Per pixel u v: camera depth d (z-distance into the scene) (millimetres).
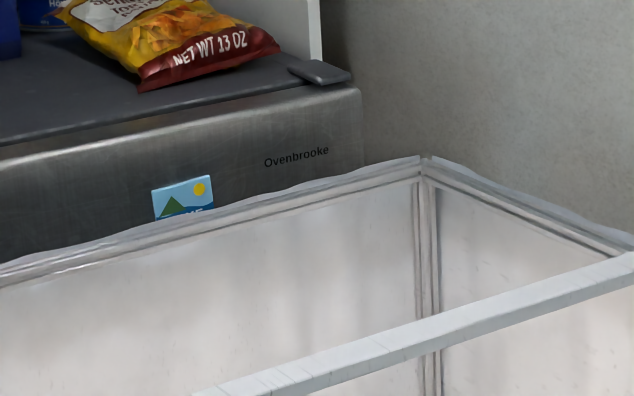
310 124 1852
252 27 1967
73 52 2105
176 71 1908
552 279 1413
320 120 1857
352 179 1751
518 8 1905
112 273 1637
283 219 1738
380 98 2270
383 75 2247
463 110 2071
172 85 1920
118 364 1671
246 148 1819
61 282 1609
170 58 1905
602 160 1819
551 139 1903
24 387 1618
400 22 2170
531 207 1638
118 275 1643
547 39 1865
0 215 1693
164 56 1909
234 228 1669
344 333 1835
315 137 1861
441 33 2079
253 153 1826
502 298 1379
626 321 1586
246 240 1722
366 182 1747
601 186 1832
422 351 1312
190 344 1727
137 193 1767
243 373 1766
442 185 1754
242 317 1745
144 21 1985
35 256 1589
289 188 1734
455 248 1823
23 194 1699
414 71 2165
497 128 2006
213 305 1719
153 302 1683
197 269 1700
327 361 1280
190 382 1742
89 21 2017
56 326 1623
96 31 1997
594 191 1847
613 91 1772
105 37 1977
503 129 1994
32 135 1766
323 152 1873
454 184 1732
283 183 1858
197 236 1646
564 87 1855
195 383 1746
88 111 1833
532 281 1701
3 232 1700
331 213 1777
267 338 1779
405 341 1307
